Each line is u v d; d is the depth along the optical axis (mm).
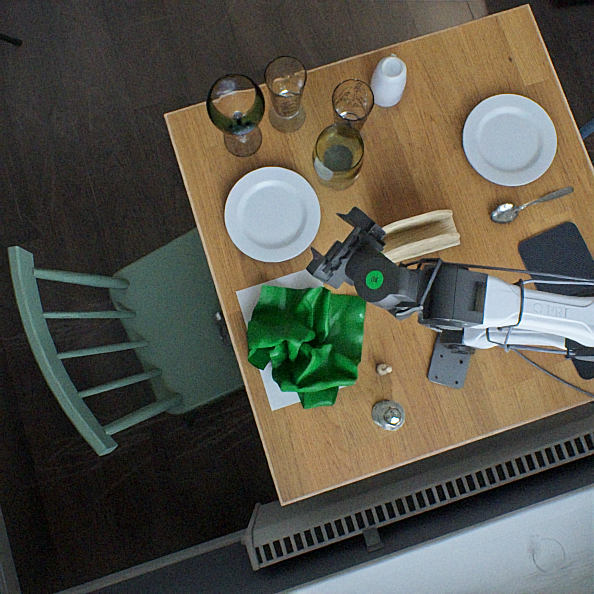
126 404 1991
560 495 1165
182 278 1588
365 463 1251
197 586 1496
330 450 1254
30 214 2075
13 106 2127
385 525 1488
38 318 1214
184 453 1971
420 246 1245
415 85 1363
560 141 1347
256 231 1308
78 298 2037
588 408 1537
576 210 1326
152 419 1985
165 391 1549
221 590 1396
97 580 1891
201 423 1985
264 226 1309
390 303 846
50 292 2039
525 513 1143
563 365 1281
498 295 857
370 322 1290
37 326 1195
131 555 1928
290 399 1267
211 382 1553
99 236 2067
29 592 1911
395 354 1281
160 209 2081
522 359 1282
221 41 2165
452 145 1344
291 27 2175
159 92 2138
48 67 2147
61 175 2095
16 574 1914
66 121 2121
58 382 1164
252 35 2169
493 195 1330
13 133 2114
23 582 1915
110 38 2164
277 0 2188
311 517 1381
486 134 1341
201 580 1540
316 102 1356
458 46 1376
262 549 1346
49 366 1167
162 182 2094
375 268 837
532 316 860
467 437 1259
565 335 899
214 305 1579
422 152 1342
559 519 1142
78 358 2010
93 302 2036
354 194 1328
